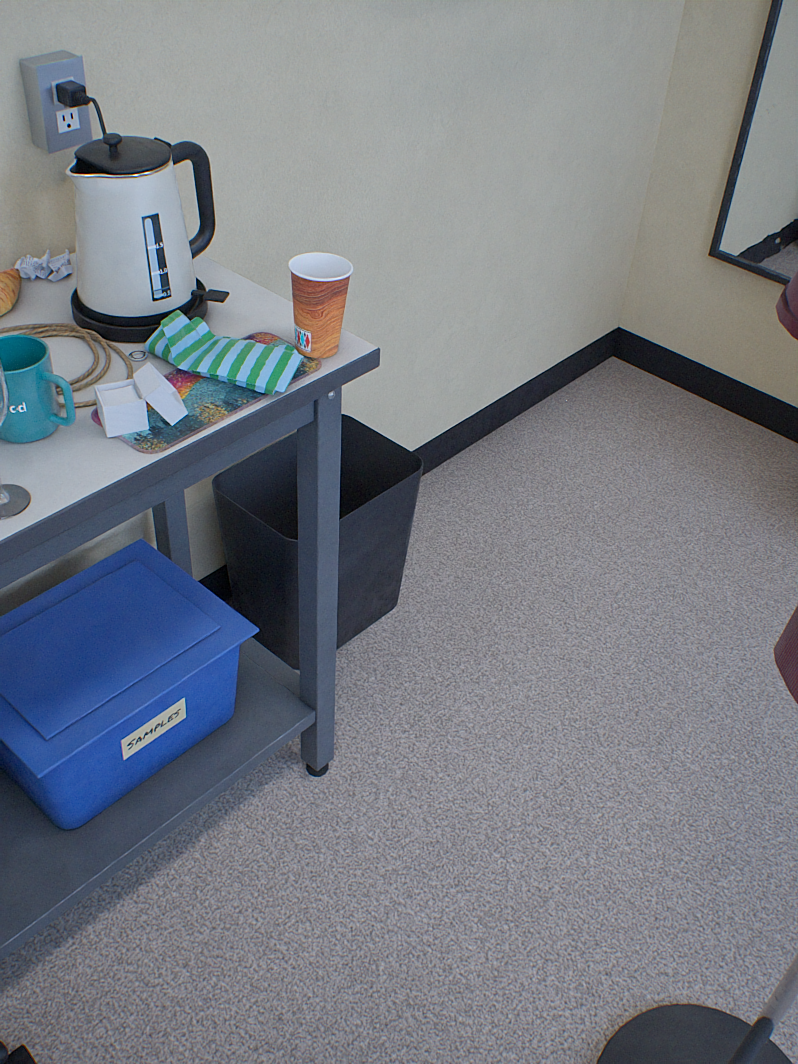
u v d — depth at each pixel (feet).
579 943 5.638
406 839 6.082
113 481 3.740
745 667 7.256
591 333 9.807
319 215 6.340
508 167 7.553
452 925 5.684
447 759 6.535
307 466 4.870
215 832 6.050
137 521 6.436
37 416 3.830
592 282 9.342
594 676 7.124
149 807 5.391
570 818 6.247
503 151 7.415
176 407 3.958
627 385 9.967
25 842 5.193
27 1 4.375
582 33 7.437
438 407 8.413
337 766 6.451
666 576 7.933
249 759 5.656
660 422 9.517
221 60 5.263
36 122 4.601
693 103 8.601
